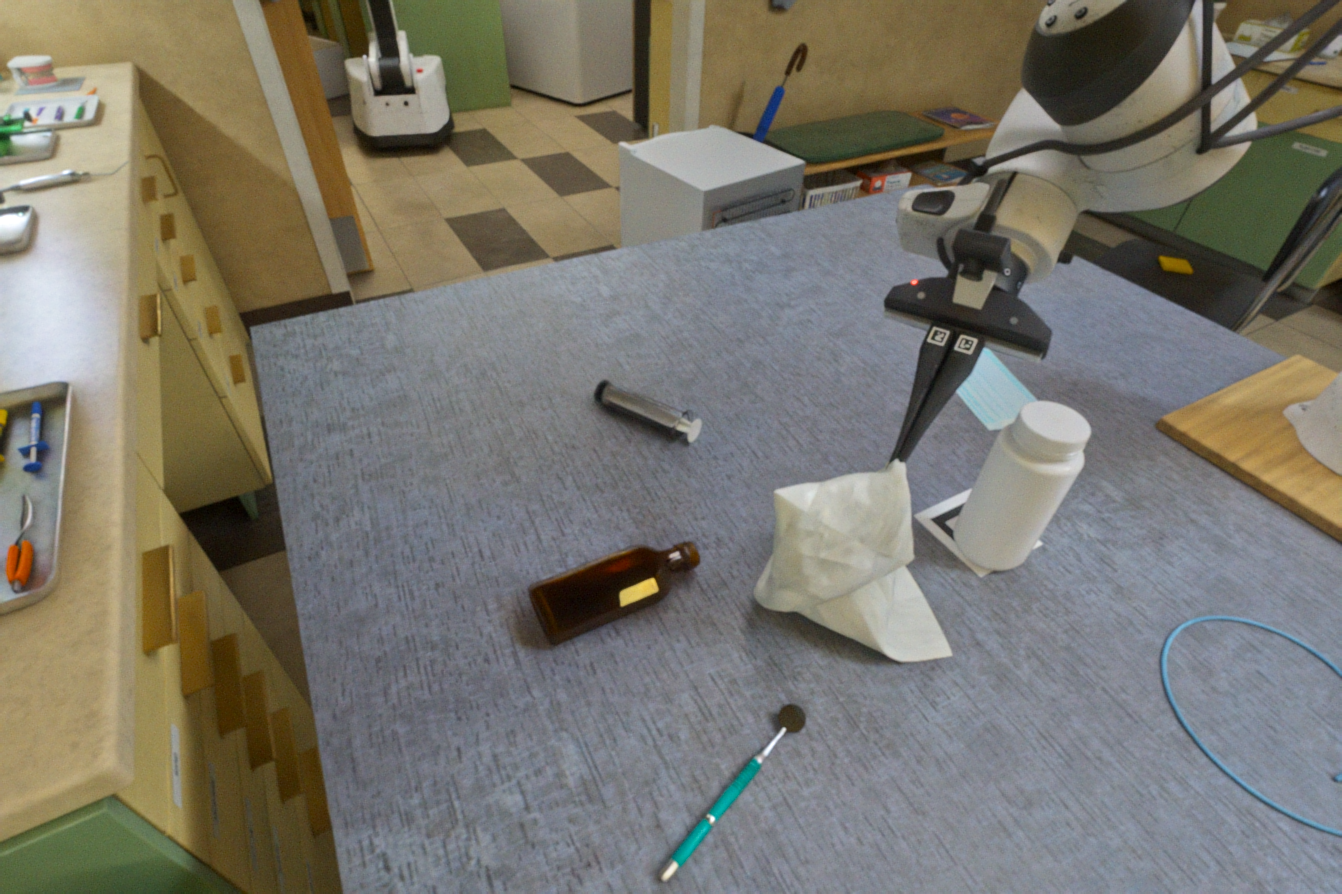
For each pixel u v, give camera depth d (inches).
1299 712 22.40
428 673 22.57
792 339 38.25
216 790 27.93
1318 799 20.34
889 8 116.57
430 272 113.22
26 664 21.23
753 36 107.34
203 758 27.96
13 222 43.71
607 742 21.02
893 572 22.92
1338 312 111.72
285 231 91.03
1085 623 24.74
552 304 40.35
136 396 33.06
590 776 20.25
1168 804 20.11
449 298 40.53
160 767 23.87
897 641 23.82
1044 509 23.73
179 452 63.71
